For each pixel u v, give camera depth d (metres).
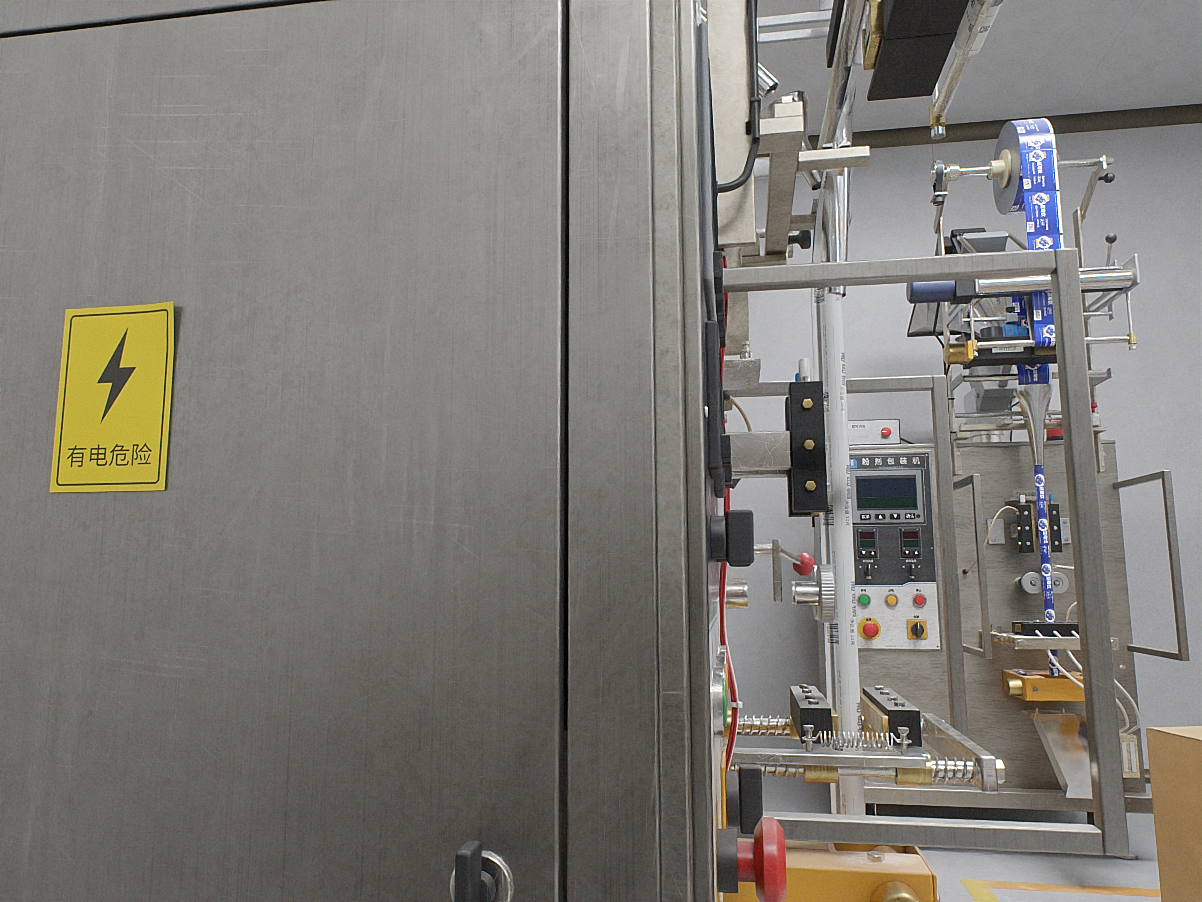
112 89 0.439
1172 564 1.940
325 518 0.387
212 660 0.387
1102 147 3.252
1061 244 2.066
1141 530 3.043
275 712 0.378
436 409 0.386
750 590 3.231
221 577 0.392
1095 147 3.256
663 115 0.389
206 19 0.436
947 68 2.947
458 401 0.385
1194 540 3.011
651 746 0.351
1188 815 1.578
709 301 0.454
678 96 0.399
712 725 0.393
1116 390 3.122
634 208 0.385
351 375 0.395
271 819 0.372
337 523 0.386
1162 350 3.116
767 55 2.872
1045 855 2.149
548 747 0.357
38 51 0.450
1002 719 2.200
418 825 0.361
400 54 0.415
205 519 0.397
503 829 0.355
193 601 0.392
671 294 0.377
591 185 0.390
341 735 0.372
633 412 0.372
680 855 0.344
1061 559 2.231
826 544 0.823
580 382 0.378
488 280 0.391
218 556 0.393
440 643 0.371
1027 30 2.743
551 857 0.351
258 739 0.378
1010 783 2.177
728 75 0.718
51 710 0.396
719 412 0.429
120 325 0.417
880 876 0.699
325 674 0.377
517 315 0.386
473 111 0.404
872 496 2.316
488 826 0.357
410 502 0.382
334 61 0.420
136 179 0.429
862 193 3.376
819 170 0.839
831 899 0.703
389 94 0.413
